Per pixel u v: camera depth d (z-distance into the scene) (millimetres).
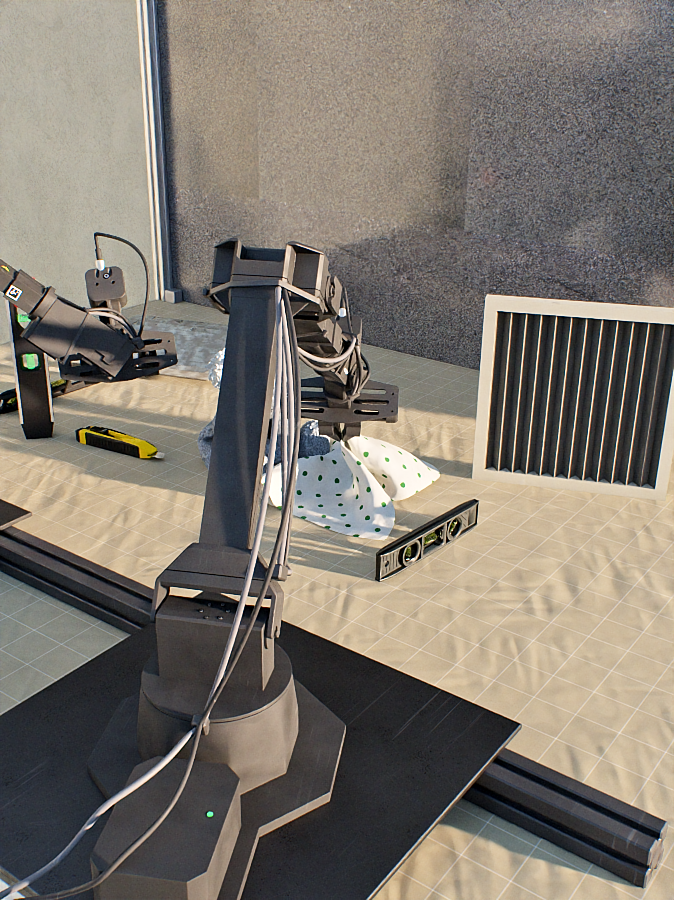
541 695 1030
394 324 2010
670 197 1618
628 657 1092
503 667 1072
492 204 1803
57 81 2386
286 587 1211
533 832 858
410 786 843
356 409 1301
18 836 789
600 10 1591
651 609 1179
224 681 761
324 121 1955
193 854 703
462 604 1182
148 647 1016
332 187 1992
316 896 740
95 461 1530
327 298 905
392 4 1794
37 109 2455
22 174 2563
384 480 1431
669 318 1335
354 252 2011
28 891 745
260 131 2052
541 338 1393
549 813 840
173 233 2286
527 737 972
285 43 1950
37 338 1172
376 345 2052
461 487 1466
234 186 2138
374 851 779
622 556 1290
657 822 820
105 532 1329
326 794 821
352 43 1865
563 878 818
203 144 2151
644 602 1193
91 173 2420
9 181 2600
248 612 821
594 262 1726
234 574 814
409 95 1831
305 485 1427
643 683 1051
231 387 841
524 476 1470
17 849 777
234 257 858
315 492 1434
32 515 1369
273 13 1945
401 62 1819
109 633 1119
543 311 1370
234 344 846
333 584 1218
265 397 835
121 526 1344
